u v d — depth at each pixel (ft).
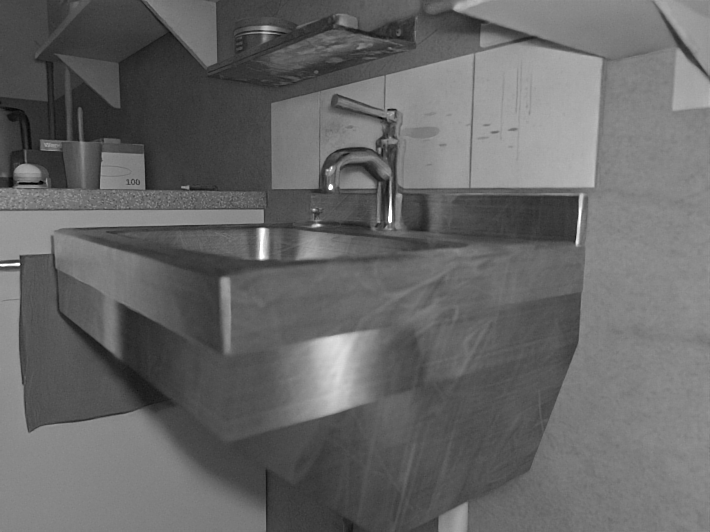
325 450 1.242
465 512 2.132
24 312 2.419
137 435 3.044
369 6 2.518
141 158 4.739
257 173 3.429
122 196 2.823
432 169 2.248
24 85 7.779
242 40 2.676
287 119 3.076
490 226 2.004
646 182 1.621
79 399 2.595
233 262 1.167
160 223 3.005
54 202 2.636
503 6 1.201
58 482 2.818
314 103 2.864
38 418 2.516
